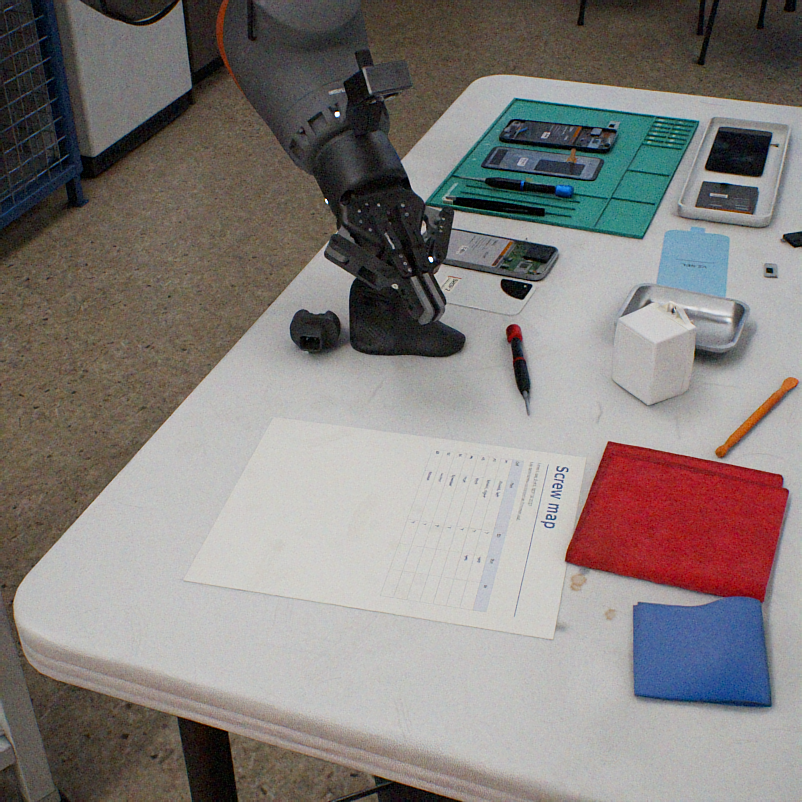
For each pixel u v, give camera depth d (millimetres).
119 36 3229
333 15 1036
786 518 956
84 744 1706
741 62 3974
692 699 800
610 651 842
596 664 832
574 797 750
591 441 1043
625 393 1103
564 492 985
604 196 1433
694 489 971
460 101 1706
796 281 1268
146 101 3415
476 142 1572
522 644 849
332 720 798
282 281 2803
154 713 1751
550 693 812
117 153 3356
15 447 2287
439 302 1030
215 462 1026
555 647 846
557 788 753
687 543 919
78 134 3204
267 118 1089
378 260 1029
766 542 919
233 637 858
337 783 1646
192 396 1109
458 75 3912
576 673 826
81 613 880
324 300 1250
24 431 2329
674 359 1065
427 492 988
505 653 842
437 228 1067
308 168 1087
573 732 784
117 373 2492
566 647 846
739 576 883
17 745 1455
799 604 877
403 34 4261
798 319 1205
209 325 2645
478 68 3963
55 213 3116
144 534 951
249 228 3029
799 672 824
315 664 836
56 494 2169
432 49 4125
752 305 1229
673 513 948
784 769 758
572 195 1435
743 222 1370
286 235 2995
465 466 1016
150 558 928
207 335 2610
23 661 1838
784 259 1309
